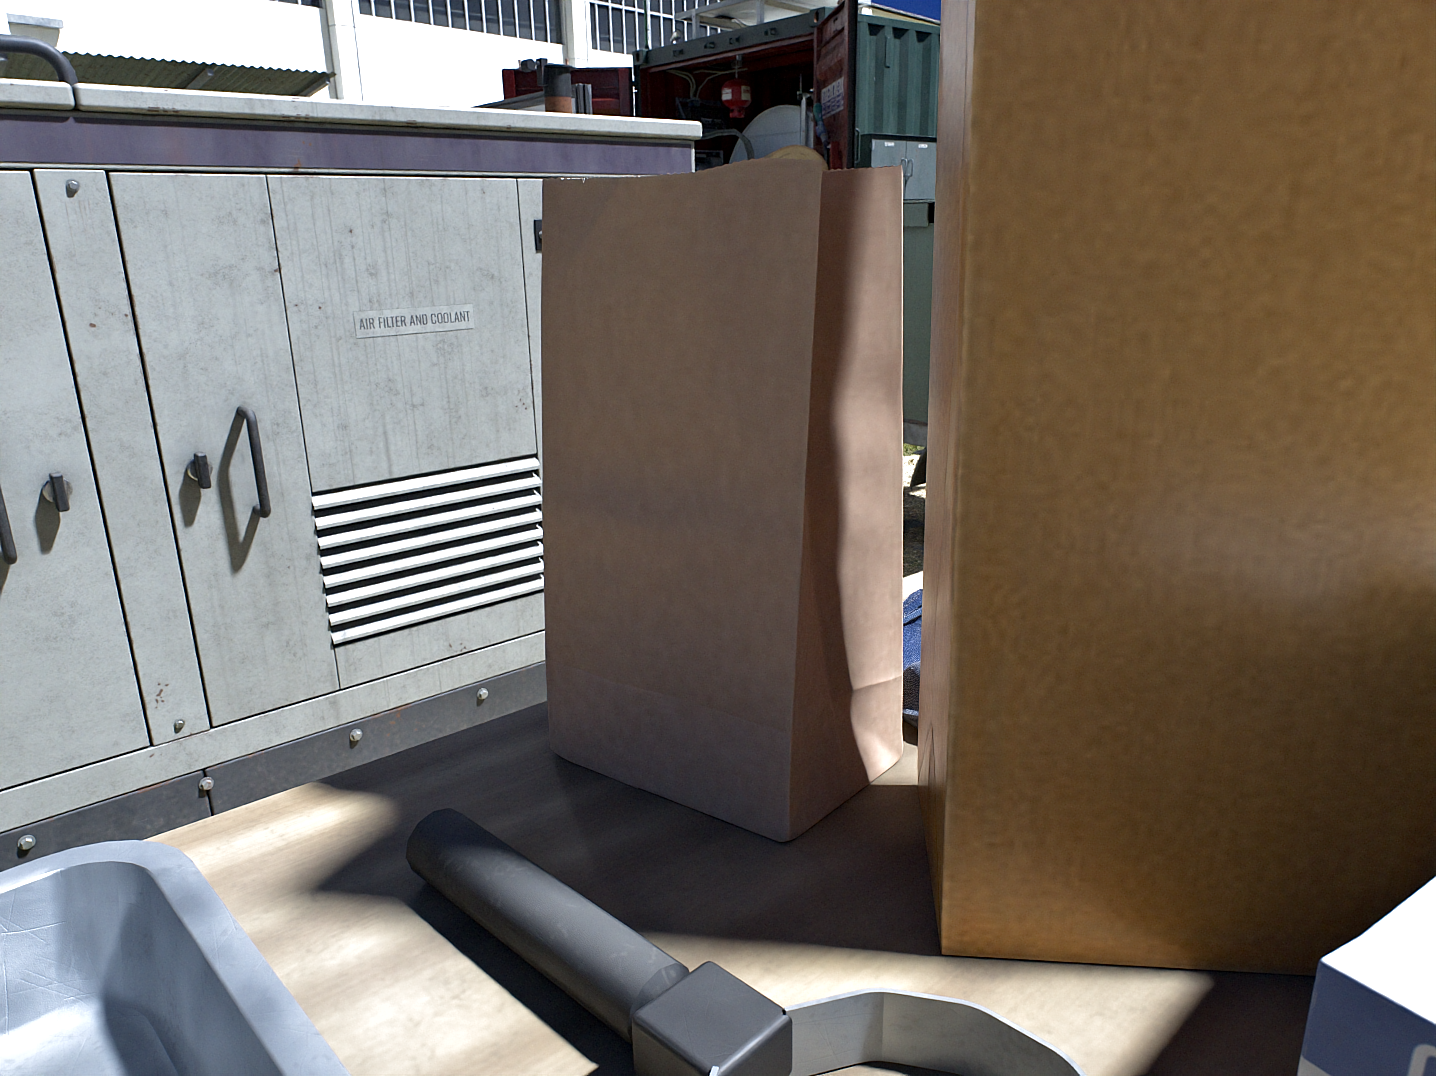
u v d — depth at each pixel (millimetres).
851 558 408
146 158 1342
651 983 288
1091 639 295
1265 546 280
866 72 7812
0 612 1349
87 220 1316
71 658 1415
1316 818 302
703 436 372
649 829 403
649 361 377
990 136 262
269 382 1504
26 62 7987
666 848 391
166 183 1364
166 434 1431
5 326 1285
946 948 330
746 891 365
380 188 1546
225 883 375
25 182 1267
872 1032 286
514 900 326
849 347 383
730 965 329
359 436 1609
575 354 399
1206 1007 308
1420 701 287
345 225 1525
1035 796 311
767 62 9484
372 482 1648
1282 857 307
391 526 1676
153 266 1376
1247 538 280
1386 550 275
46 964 300
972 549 292
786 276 337
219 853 393
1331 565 279
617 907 358
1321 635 285
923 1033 283
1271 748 297
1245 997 311
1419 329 257
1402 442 266
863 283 376
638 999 286
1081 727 303
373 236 1555
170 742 1526
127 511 1420
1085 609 293
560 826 407
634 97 9281
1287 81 247
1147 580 288
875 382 391
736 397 359
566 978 304
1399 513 272
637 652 415
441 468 1711
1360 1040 174
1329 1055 179
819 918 350
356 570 1656
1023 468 285
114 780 1486
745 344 352
